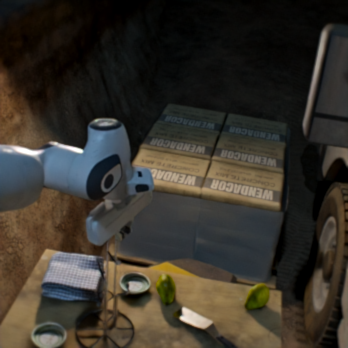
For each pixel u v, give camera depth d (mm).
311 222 3493
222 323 1549
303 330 2629
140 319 1535
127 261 2991
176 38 5543
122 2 4427
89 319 1516
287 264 3086
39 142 2763
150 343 1458
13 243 2365
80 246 2872
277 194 2609
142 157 2818
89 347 1424
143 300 1606
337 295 2101
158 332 1497
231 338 1499
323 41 1282
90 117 3428
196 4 6042
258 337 1510
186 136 3084
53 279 1549
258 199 2554
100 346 1431
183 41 5514
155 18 5614
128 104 4231
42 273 1667
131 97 4298
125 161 1137
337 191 2401
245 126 3281
